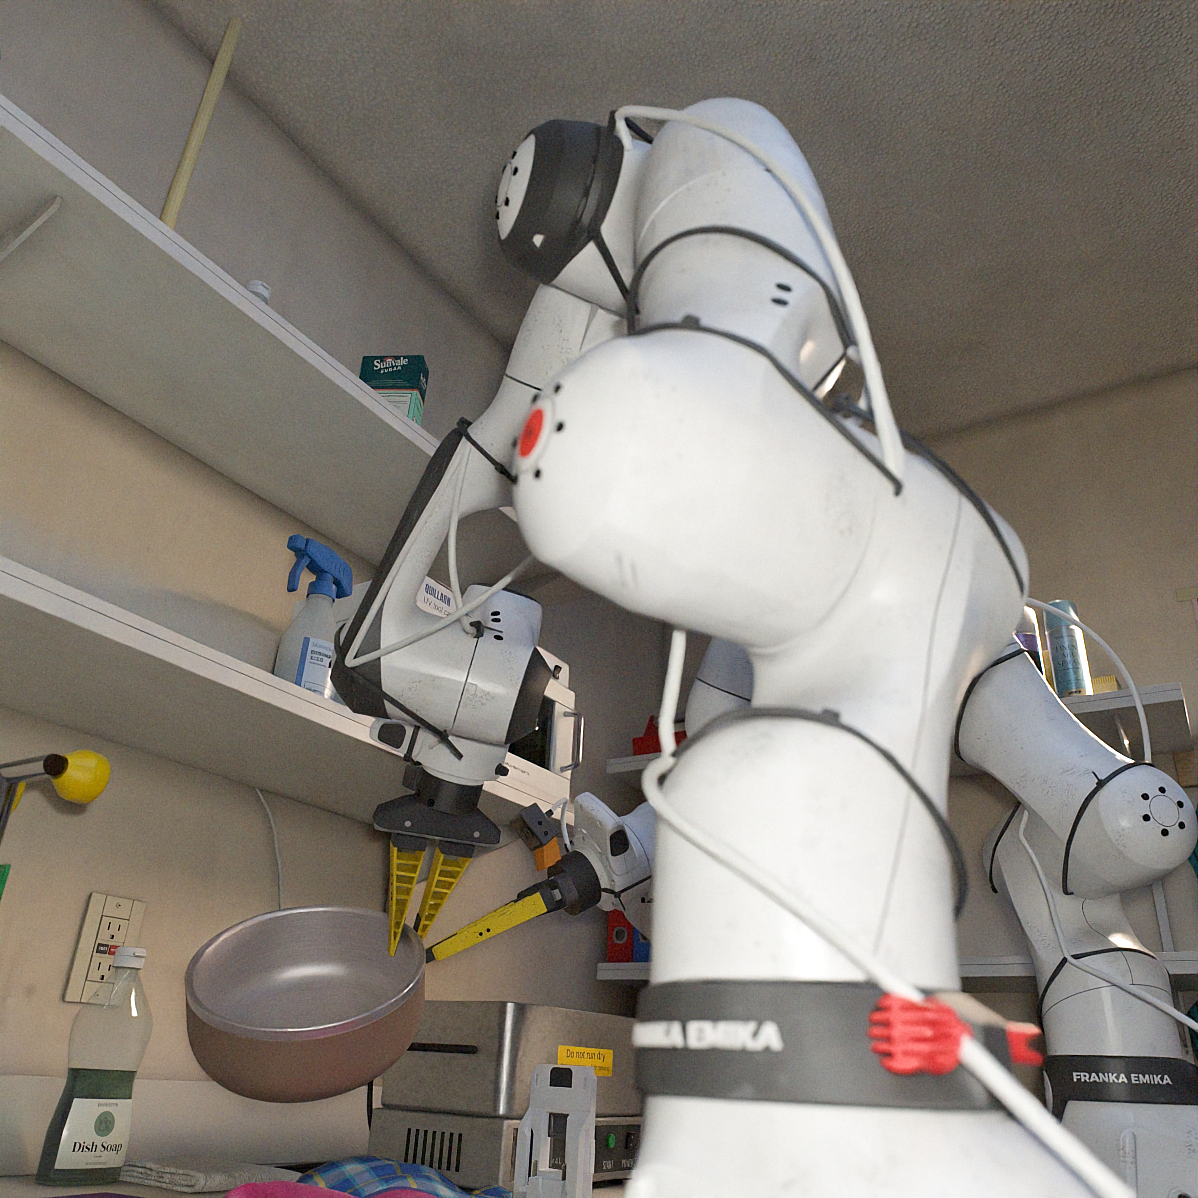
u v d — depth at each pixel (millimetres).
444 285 1891
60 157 883
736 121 527
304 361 1112
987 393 2106
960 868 349
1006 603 431
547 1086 984
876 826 326
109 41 1323
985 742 943
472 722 809
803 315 435
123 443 1225
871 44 1408
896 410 2175
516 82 1491
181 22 1423
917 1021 274
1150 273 1774
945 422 2206
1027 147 1549
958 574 402
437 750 898
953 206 1663
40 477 1122
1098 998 834
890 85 1465
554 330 721
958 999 308
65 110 1242
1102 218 1668
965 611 395
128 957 1000
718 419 358
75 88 1262
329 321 1601
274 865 1299
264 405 1190
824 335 466
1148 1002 826
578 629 2090
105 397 1189
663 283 478
